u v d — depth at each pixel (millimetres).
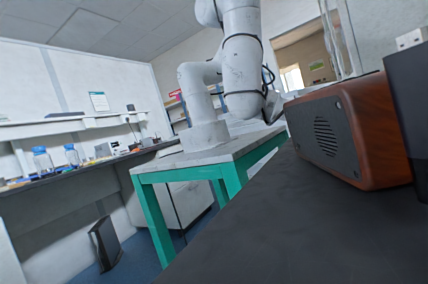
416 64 105
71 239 1550
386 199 136
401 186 147
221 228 156
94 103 1930
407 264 86
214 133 562
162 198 1658
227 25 399
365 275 86
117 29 3314
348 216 128
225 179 388
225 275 107
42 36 3010
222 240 139
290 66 6897
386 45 585
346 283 85
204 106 579
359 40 611
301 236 121
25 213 1335
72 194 1575
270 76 3611
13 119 1431
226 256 122
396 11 562
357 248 101
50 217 1435
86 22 2934
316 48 6396
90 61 2001
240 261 114
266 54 3582
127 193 1887
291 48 6739
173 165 462
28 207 1353
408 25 556
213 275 109
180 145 1800
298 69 6863
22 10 2449
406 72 110
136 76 2447
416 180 121
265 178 247
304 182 202
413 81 108
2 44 1473
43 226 1434
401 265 86
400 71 112
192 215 1724
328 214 136
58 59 1763
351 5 604
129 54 4294
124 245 1788
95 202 1747
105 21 3020
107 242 1536
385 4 569
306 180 206
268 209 166
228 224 159
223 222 165
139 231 1997
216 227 160
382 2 571
